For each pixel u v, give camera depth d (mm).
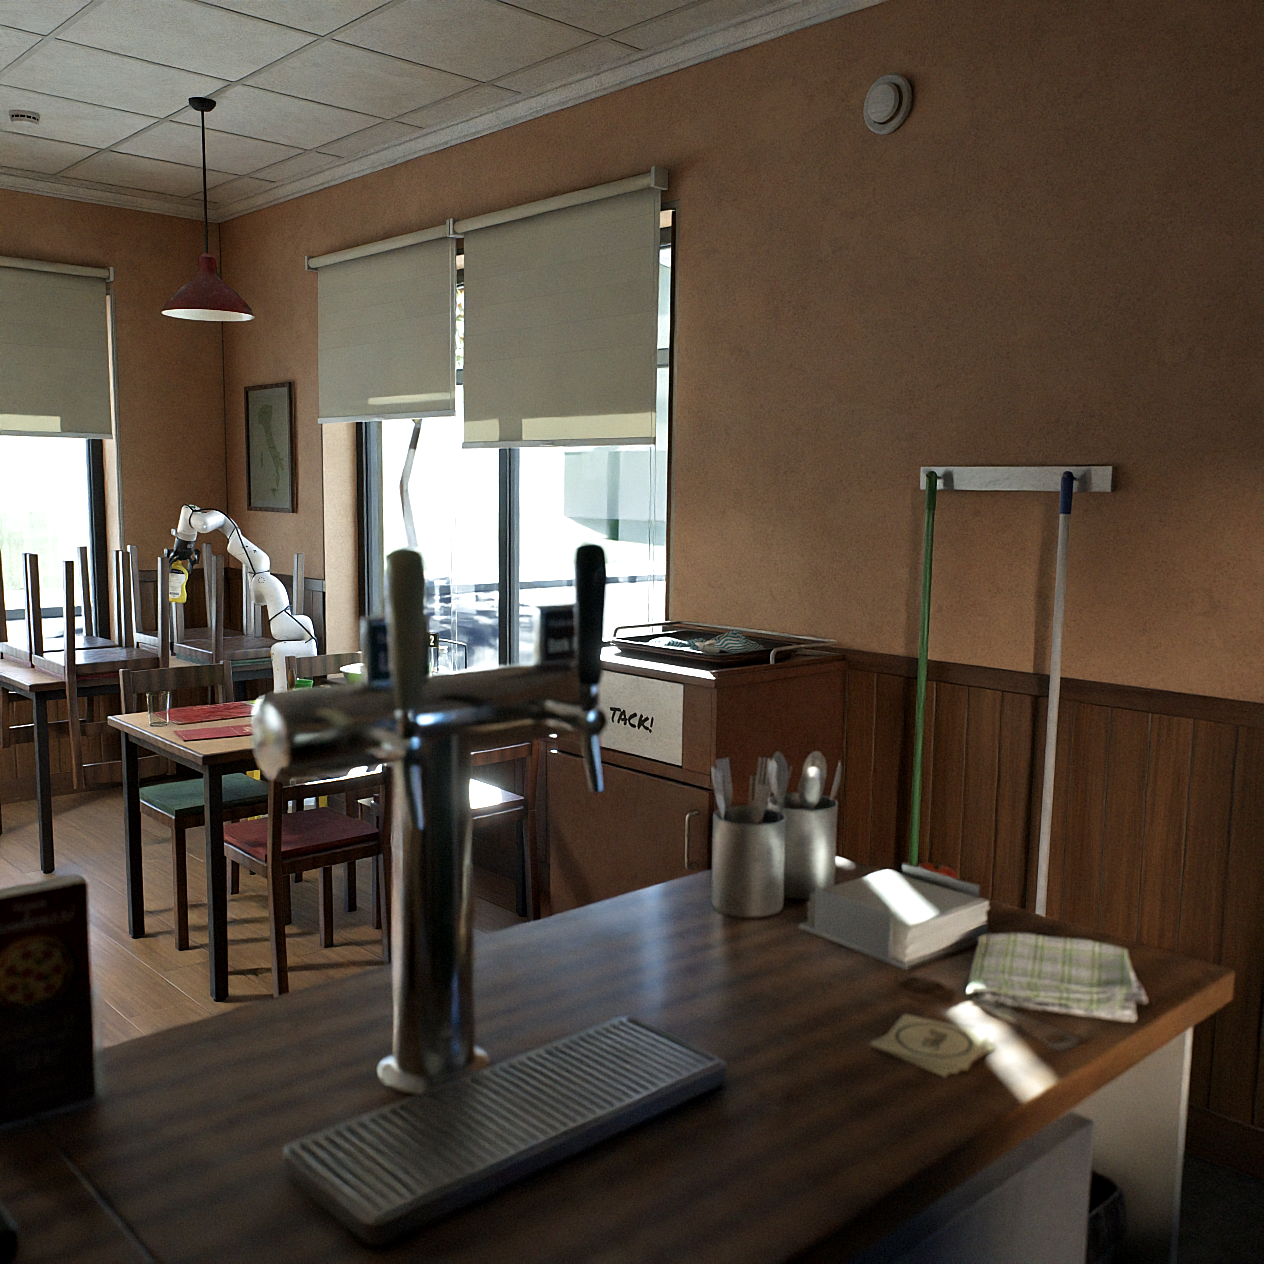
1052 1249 1260
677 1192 1018
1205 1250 2442
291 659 4515
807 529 3523
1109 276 2821
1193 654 2747
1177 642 2771
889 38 3200
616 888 3394
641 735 3307
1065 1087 1225
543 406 4291
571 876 3536
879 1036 1313
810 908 1626
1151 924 2863
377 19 3559
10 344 5462
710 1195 1015
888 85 3174
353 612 5684
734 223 3636
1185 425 2721
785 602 3604
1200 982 1470
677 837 3200
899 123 3183
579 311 4118
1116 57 2771
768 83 3503
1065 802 2999
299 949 3960
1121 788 2891
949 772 3233
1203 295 2672
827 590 3487
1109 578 2876
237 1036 1293
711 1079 1184
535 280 4277
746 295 3623
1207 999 1458
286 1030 1308
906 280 3218
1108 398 2845
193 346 6059
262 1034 1298
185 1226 963
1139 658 2838
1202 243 2665
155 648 5429
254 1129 1108
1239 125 2592
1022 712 3065
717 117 3653
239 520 6177
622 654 3475
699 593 3858
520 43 3738
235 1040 1283
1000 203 3006
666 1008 1376
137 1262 918
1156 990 1444
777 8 3397
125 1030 3362
